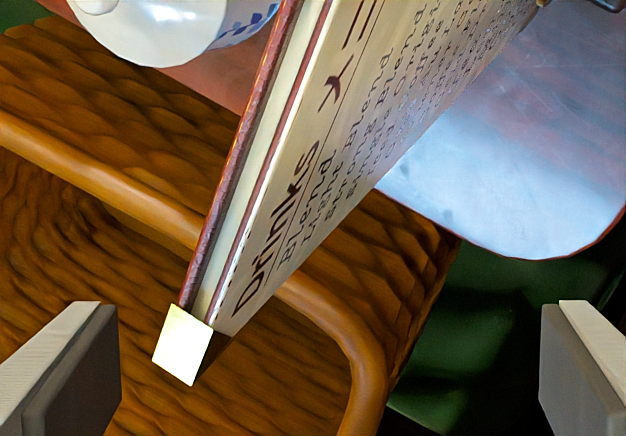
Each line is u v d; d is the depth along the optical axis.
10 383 0.099
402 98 0.239
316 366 0.782
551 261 0.703
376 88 0.208
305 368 0.782
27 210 0.789
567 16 0.388
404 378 0.806
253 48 0.458
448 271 0.740
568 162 0.415
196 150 0.582
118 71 0.631
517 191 0.432
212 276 0.196
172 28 0.377
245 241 0.184
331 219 0.244
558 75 0.400
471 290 0.739
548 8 0.390
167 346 0.205
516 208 0.436
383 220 0.585
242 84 0.470
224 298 0.193
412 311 0.583
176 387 0.752
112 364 0.123
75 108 0.577
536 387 0.812
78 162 0.525
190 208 0.518
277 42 0.161
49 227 0.813
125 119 0.587
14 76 0.591
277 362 0.779
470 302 0.744
